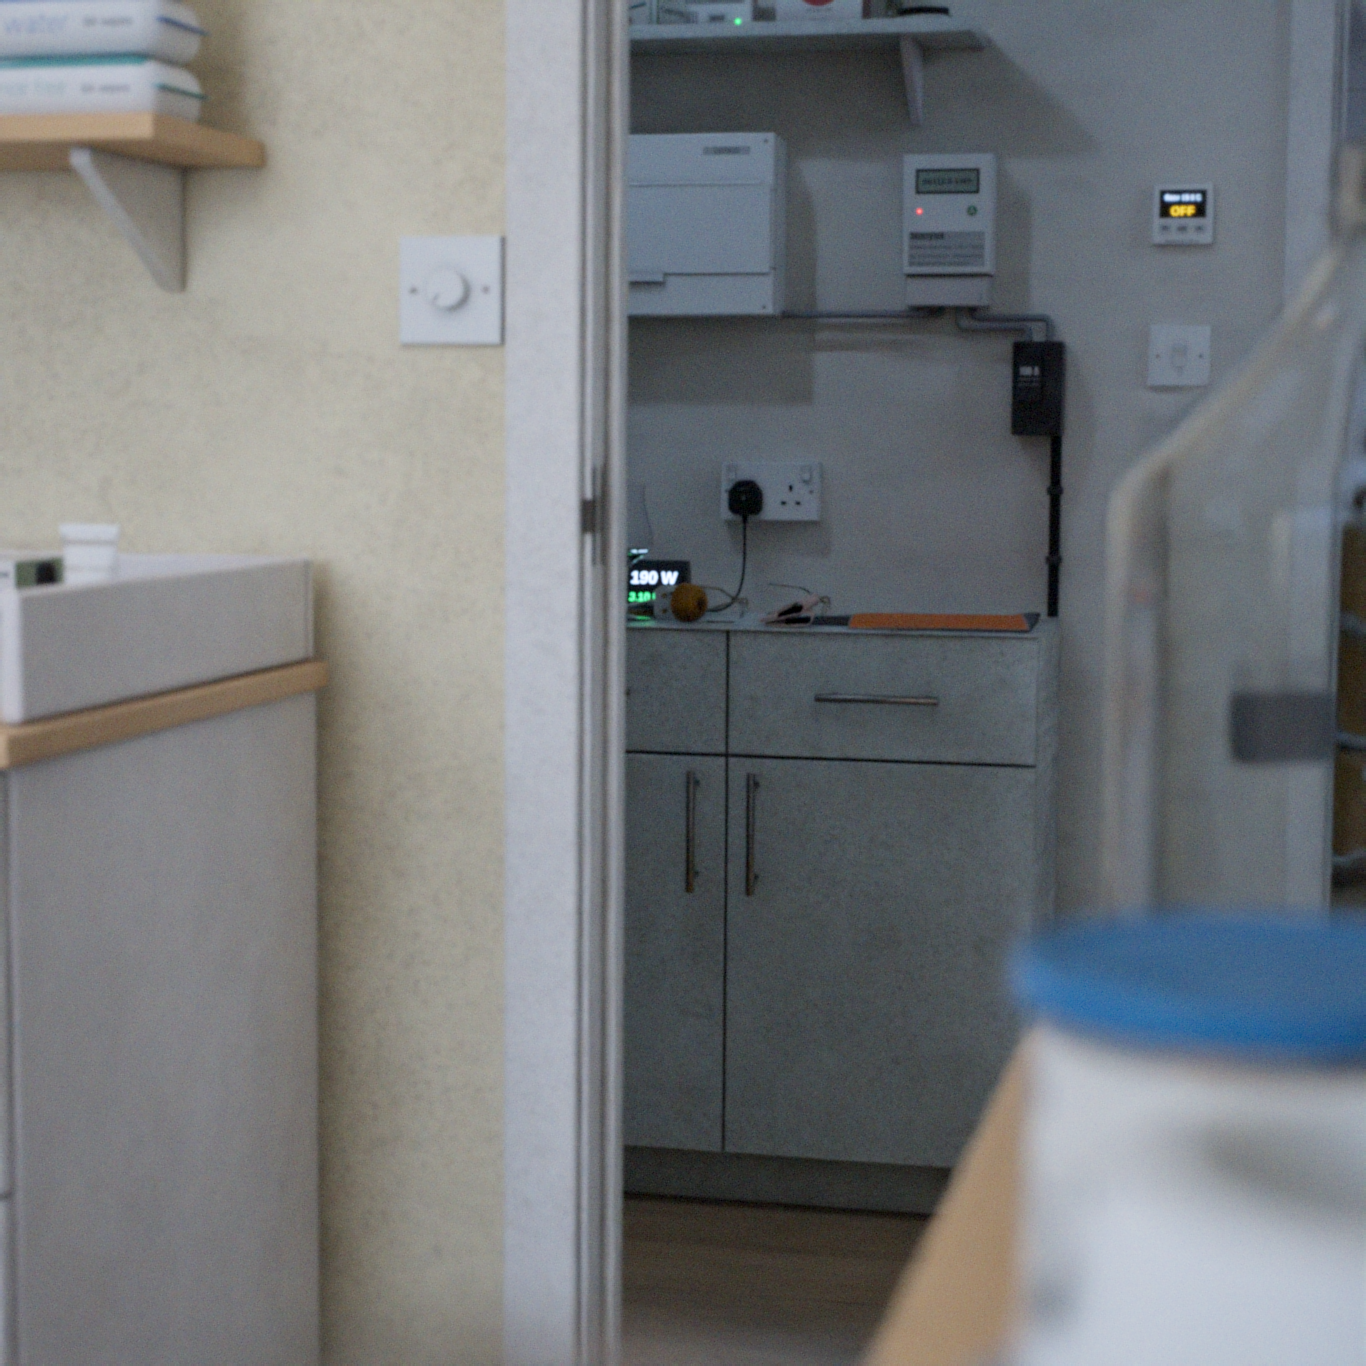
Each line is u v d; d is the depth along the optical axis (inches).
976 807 143.33
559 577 84.95
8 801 66.66
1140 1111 20.00
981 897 143.71
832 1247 142.14
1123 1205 14.77
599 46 84.40
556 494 84.73
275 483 87.42
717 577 158.95
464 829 87.01
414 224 85.56
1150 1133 16.00
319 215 86.26
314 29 85.74
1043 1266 21.02
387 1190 88.75
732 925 146.98
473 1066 87.67
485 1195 87.98
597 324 85.15
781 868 146.06
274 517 87.53
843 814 145.01
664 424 158.84
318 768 87.97
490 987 87.29
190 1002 77.63
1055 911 156.16
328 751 87.83
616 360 86.20
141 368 88.12
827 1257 140.42
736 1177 150.67
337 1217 89.25
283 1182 85.23
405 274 85.41
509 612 85.43
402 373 86.10
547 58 83.53
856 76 154.44
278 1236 84.95
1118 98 151.21
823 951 145.95
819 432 156.78
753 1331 128.80
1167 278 151.49
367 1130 88.72
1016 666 142.17
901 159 154.28
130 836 73.32
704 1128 148.39
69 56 81.15
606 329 86.22
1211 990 20.38
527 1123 86.84
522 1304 87.44
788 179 155.86
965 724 143.07
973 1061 144.61
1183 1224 14.21
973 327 152.68
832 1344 127.06
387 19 85.16
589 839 86.11
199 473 87.99
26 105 80.93
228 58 86.48
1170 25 150.21
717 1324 129.76
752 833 144.54
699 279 153.67
